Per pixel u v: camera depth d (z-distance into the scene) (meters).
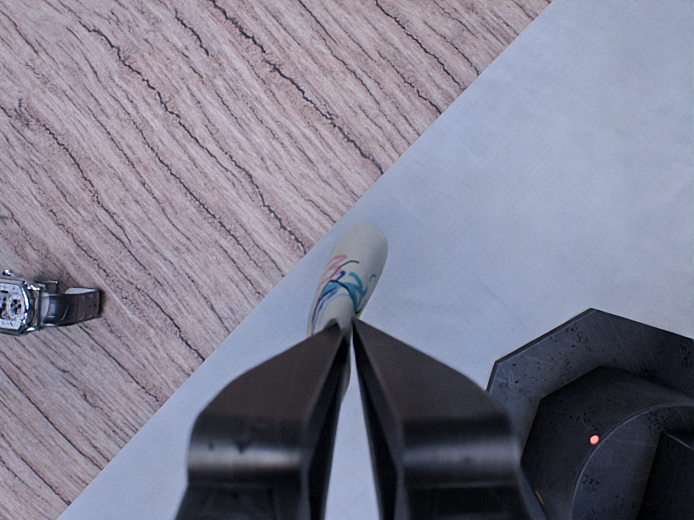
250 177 0.320
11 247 0.329
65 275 0.328
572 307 0.316
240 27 0.317
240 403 0.077
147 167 0.323
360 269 0.161
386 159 0.316
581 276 0.315
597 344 0.307
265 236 0.321
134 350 0.328
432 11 0.312
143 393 0.329
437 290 0.319
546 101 0.312
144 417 0.329
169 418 0.329
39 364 0.331
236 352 0.326
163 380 0.328
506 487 0.066
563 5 0.309
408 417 0.071
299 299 0.323
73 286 0.328
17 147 0.327
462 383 0.084
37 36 0.323
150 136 0.322
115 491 0.333
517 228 0.315
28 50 0.324
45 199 0.327
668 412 0.234
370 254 0.173
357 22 0.314
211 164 0.321
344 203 0.319
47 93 0.324
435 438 0.068
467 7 0.311
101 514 0.334
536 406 0.310
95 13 0.321
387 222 0.319
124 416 0.330
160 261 0.325
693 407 0.234
